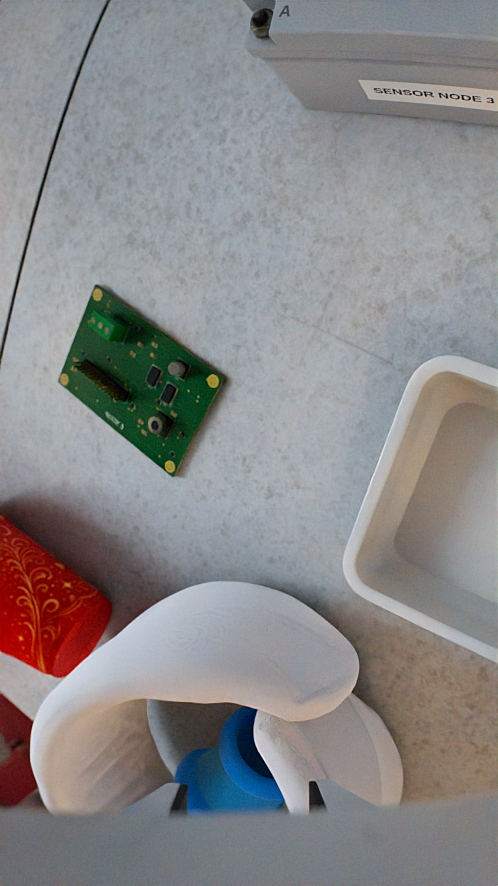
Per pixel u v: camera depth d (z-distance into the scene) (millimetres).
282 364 217
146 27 208
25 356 271
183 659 183
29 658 241
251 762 264
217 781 223
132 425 250
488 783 221
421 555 209
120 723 243
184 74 207
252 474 233
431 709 224
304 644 199
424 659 221
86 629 259
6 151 251
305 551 231
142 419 247
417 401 180
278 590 241
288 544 234
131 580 274
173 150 216
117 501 266
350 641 232
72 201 241
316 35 134
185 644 188
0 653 336
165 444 245
